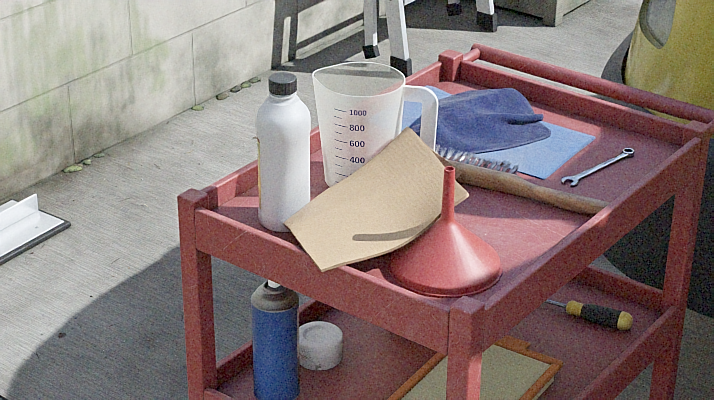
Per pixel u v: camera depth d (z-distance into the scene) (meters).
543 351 2.109
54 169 3.644
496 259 1.757
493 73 2.230
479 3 4.510
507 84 2.222
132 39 3.732
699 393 2.862
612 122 2.131
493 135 2.078
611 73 2.676
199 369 1.955
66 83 3.588
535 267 1.716
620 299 2.235
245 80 4.163
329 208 1.795
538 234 1.846
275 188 1.814
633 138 2.094
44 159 3.605
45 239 3.358
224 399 1.950
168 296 3.156
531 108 2.173
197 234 1.848
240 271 3.251
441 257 1.720
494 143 2.062
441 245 1.725
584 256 1.815
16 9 3.385
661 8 2.483
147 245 3.348
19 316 3.081
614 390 2.045
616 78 2.643
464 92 2.164
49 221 3.408
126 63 3.741
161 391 2.850
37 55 3.482
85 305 3.121
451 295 1.710
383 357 2.092
